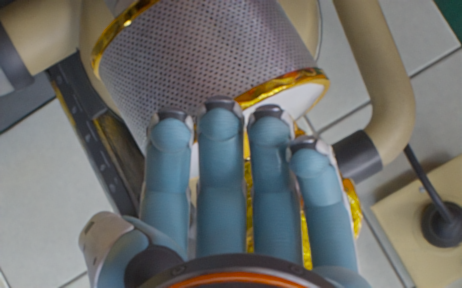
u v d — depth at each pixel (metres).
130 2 0.357
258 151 0.292
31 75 0.563
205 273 0.176
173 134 0.278
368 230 0.727
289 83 0.329
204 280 0.173
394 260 0.722
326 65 0.733
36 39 0.550
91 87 0.564
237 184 0.311
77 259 0.793
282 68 0.331
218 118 0.276
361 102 0.726
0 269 0.815
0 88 0.563
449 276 0.682
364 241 0.728
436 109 0.710
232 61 0.328
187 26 0.364
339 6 0.538
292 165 0.269
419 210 0.686
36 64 0.562
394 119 0.522
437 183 0.683
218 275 0.173
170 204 0.306
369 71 0.531
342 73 0.730
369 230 0.727
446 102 0.708
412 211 0.688
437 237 0.646
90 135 0.628
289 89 0.332
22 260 0.807
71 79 0.618
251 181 0.343
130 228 0.253
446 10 0.710
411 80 0.715
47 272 0.801
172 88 0.369
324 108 0.734
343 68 0.729
